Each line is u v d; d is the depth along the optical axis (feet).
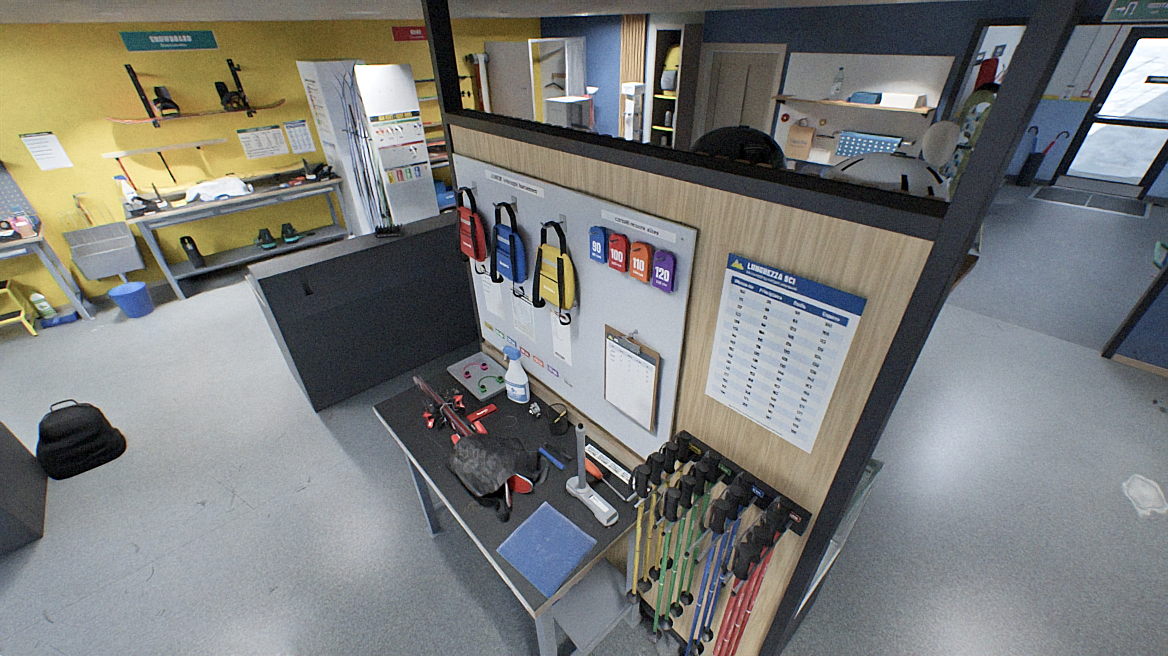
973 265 3.302
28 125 13.116
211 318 14.482
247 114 16.215
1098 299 14.425
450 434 6.130
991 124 2.140
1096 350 12.251
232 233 17.307
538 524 4.982
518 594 4.412
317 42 16.741
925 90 12.567
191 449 9.943
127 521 8.502
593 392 5.572
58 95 13.262
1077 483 8.800
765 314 3.416
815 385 3.333
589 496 5.144
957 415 10.356
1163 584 7.220
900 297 2.742
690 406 4.498
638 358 4.549
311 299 9.294
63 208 14.197
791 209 3.024
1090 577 7.331
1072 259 16.801
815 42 14.093
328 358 10.239
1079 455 9.355
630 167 3.851
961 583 7.291
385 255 9.955
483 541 4.848
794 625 5.881
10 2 4.887
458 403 6.406
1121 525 8.063
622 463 5.672
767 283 3.306
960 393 10.957
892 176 3.005
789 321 3.291
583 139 4.232
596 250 4.368
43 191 13.791
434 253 10.716
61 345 13.378
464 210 5.861
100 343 13.426
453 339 12.555
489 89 21.752
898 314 2.786
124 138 14.472
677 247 3.747
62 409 9.135
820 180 3.019
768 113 15.876
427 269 10.759
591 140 4.189
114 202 14.887
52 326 14.263
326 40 16.893
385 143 14.136
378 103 13.620
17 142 13.106
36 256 14.218
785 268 3.213
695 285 3.870
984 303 14.355
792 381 3.465
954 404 10.651
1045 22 1.904
